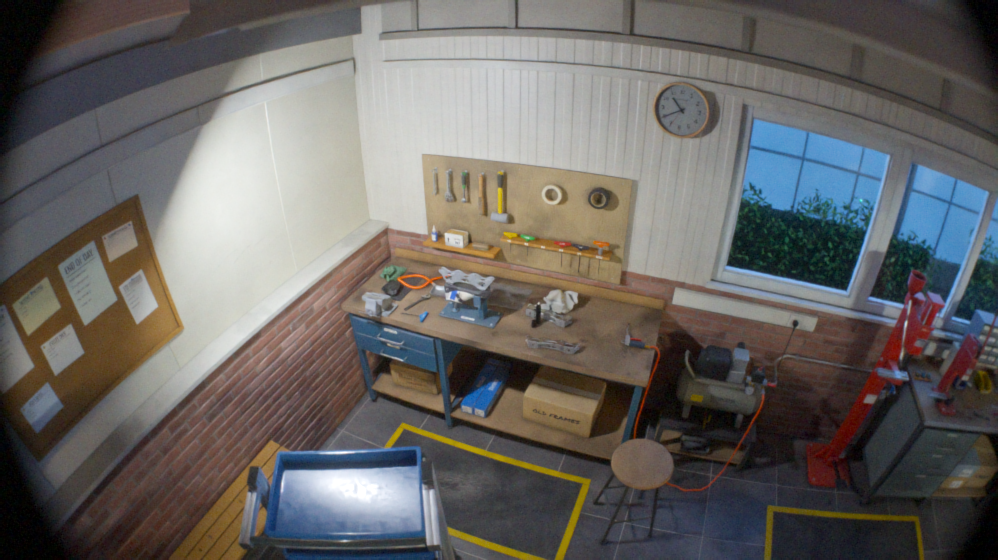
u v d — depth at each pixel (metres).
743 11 0.526
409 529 1.479
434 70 2.608
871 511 2.243
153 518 1.575
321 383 2.894
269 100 2.152
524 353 2.519
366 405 3.333
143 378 1.695
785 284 2.508
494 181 2.812
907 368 2.223
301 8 0.534
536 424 3.018
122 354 1.560
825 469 2.614
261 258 2.406
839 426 2.771
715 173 2.342
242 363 2.195
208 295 2.069
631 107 2.338
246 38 1.818
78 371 1.316
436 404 3.162
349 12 2.453
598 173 2.591
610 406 3.144
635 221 2.655
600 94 2.362
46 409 1.133
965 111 1.504
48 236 1.132
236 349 2.118
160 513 1.625
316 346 2.797
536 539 2.429
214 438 2.019
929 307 1.740
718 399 2.623
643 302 2.870
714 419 2.773
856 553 2.000
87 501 1.202
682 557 2.258
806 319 2.478
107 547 1.258
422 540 1.308
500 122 2.642
